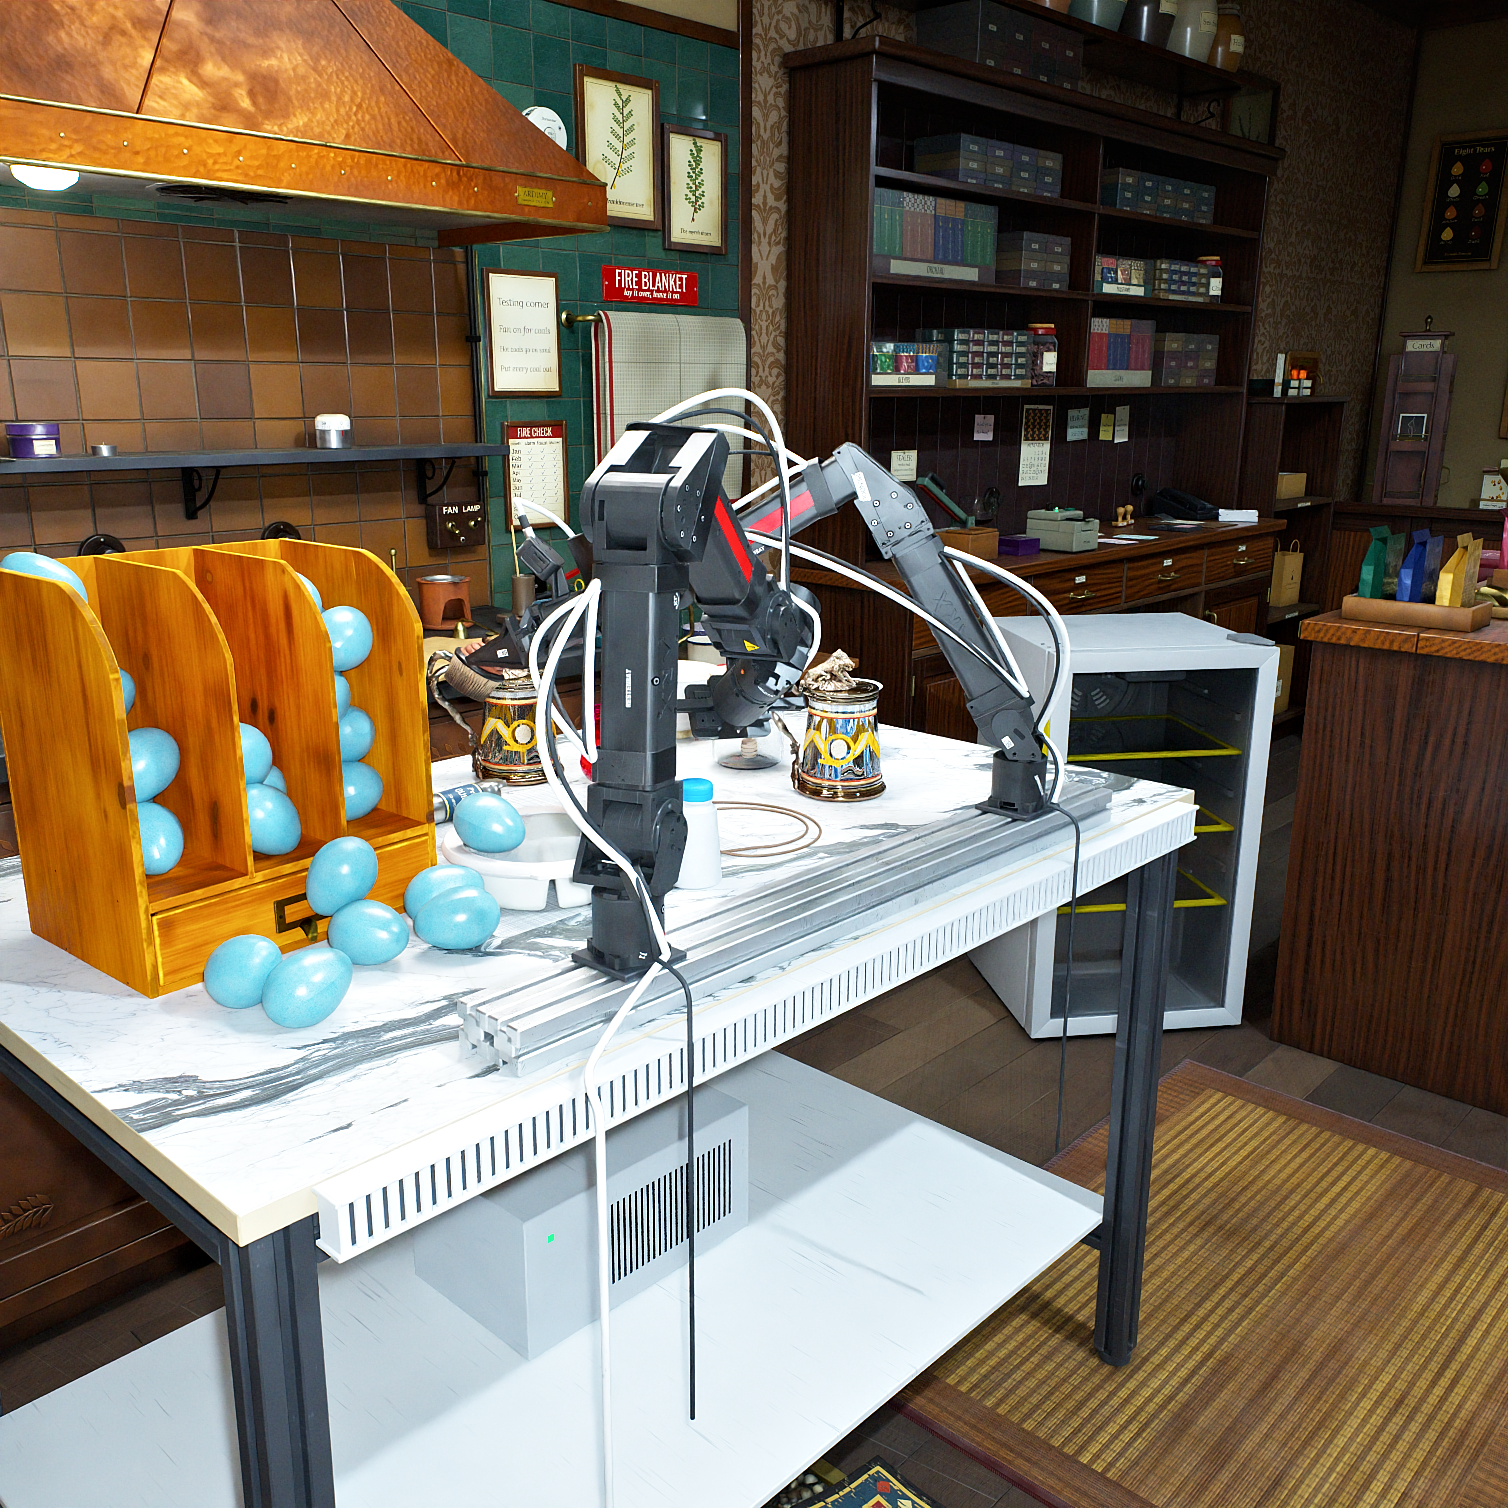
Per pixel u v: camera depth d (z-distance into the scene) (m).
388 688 1.381
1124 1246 1.959
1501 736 2.590
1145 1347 2.055
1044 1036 2.988
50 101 1.778
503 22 2.808
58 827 1.242
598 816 1.144
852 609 3.582
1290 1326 2.105
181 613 1.224
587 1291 1.730
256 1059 1.088
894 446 3.951
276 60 2.037
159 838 1.226
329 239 2.602
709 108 3.245
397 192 2.150
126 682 1.280
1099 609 4.166
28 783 1.265
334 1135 0.980
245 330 2.518
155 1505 1.473
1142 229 4.520
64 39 1.820
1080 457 4.703
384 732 1.401
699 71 3.205
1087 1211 1.986
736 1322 1.749
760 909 1.288
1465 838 2.667
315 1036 1.126
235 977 1.137
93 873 1.214
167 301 2.411
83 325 2.316
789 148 3.442
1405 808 2.731
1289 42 5.296
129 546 2.434
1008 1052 2.954
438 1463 1.525
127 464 2.265
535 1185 1.706
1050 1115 2.703
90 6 1.859
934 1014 3.128
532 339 2.979
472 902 1.273
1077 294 4.069
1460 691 2.623
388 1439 1.559
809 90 3.369
